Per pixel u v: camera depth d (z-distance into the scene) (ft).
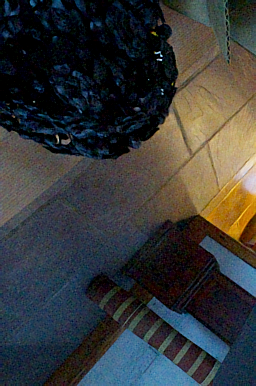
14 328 4.309
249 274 6.517
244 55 5.144
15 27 0.420
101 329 6.094
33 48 0.471
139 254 5.801
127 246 5.457
